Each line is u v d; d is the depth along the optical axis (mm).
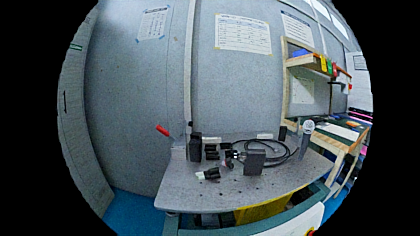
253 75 762
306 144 331
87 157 479
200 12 647
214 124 788
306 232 128
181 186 268
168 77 706
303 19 717
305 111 810
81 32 290
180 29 658
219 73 737
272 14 692
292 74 743
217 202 220
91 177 448
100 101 659
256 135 647
